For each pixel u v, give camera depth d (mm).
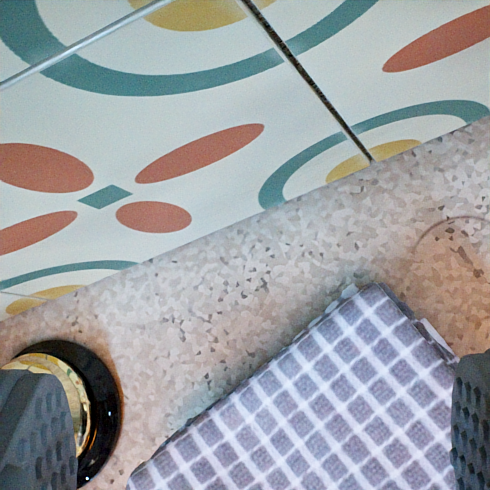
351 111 315
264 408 325
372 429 305
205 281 412
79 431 395
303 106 297
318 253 391
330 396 316
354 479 303
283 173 359
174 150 300
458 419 110
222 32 231
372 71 287
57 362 409
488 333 355
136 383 416
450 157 376
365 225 385
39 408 100
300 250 395
